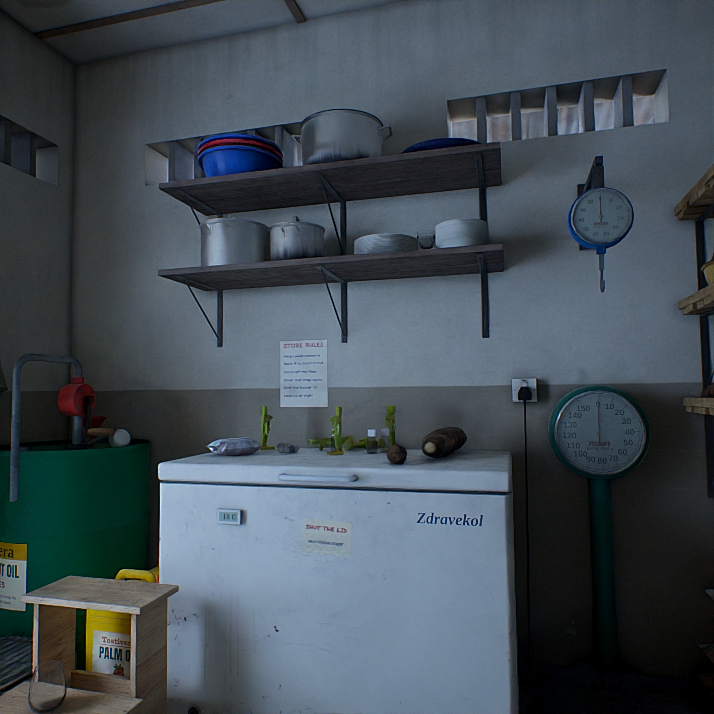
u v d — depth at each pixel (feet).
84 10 7.905
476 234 6.562
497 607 5.044
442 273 7.275
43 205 8.482
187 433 8.304
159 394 8.463
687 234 6.702
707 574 6.458
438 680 5.143
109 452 7.008
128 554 7.193
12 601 6.624
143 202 8.720
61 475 6.721
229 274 7.194
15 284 7.962
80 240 8.991
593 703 5.878
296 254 7.030
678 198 6.748
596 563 6.462
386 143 7.742
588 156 7.042
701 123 6.727
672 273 6.721
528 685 6.862
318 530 5.515
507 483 5.068
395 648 5.261
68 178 8.981
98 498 6.901
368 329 7.667
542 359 7.056
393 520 5.330
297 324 7.942
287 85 8.183
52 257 8.623
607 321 6.881
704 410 5.857
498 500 5.091
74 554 6.722
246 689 5.625
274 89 8.234
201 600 5.806
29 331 8.173
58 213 8.762
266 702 5.563
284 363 7.958
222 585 5.753
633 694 6.043
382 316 7.625
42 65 8.534
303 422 7.840
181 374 8.384
